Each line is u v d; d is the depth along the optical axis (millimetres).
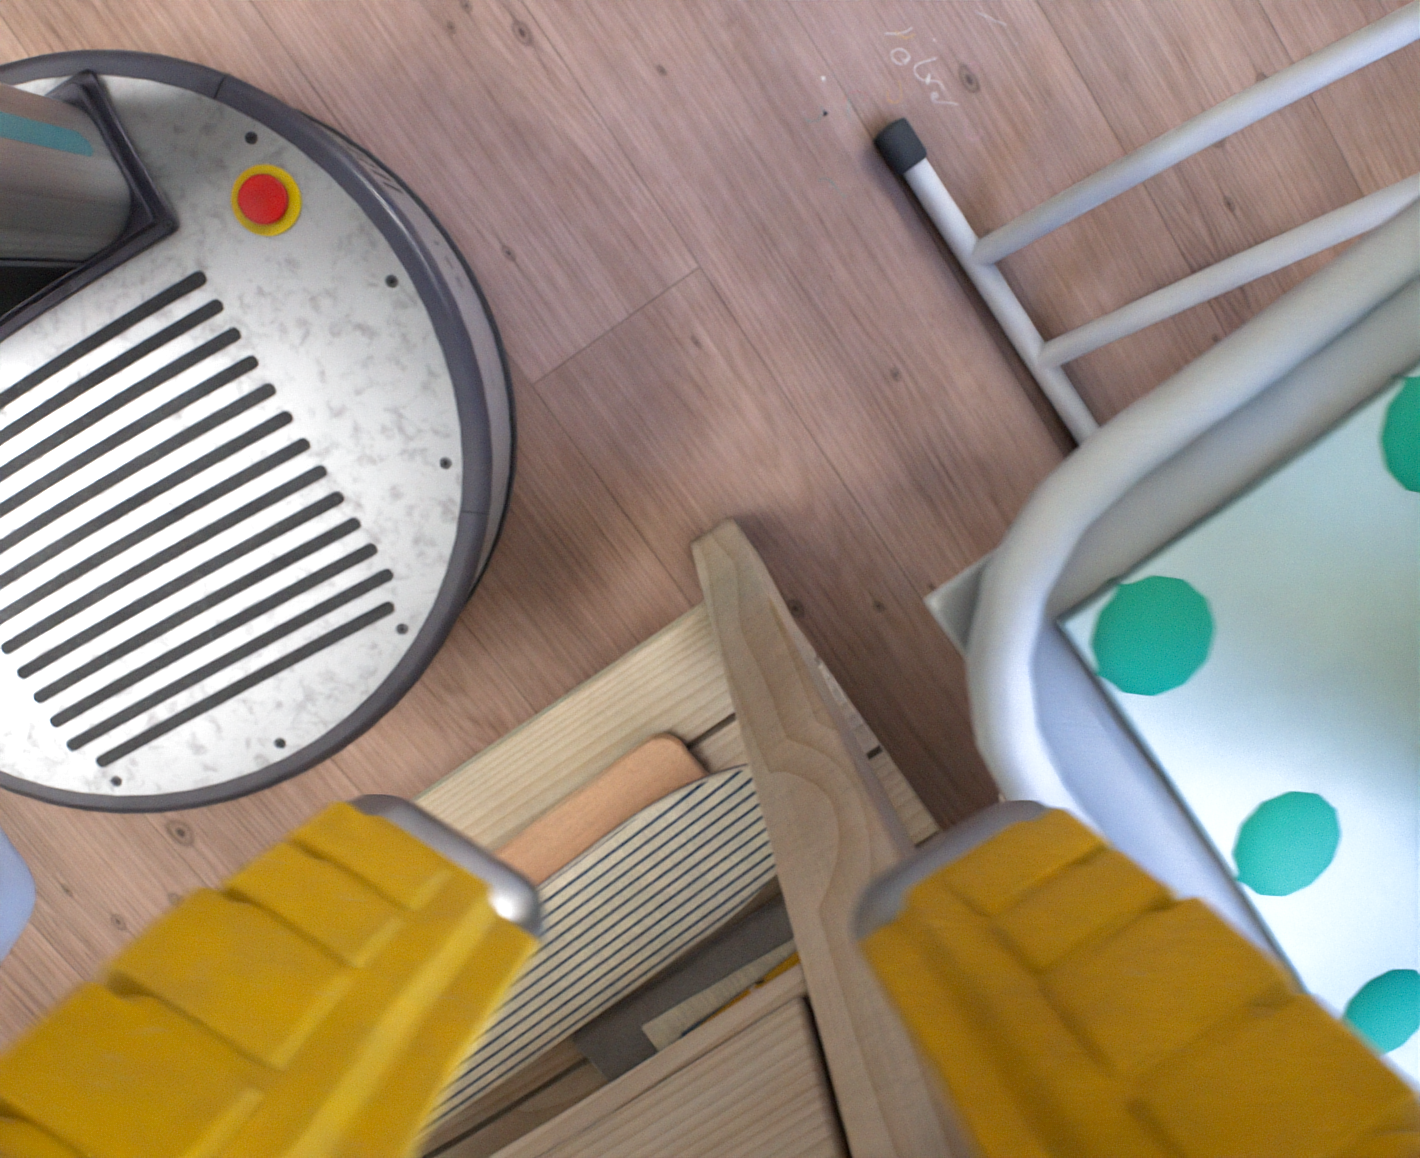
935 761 1149
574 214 994
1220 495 176
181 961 71
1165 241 1036
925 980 88
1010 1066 75
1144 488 175
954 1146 280
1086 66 993
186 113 724
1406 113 1020
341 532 798
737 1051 370
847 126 992
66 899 1120
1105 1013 73
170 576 799
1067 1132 67
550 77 965
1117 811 189
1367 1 991
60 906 1121
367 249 754
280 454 782
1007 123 1001
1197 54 996
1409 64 1008
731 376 1038
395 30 946
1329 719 184
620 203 994
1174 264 1042
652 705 880
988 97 994
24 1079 56
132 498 782
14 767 825
